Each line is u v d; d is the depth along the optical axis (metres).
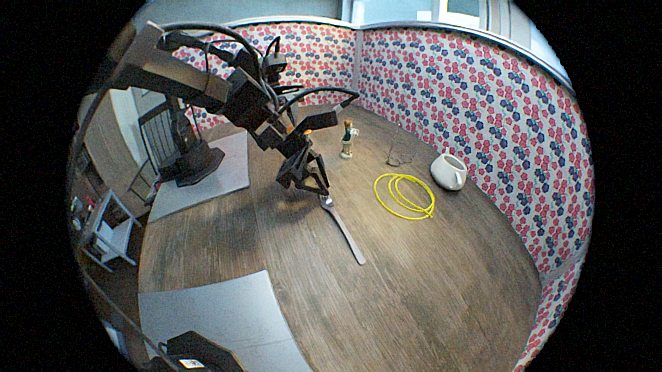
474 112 0.338
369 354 0.130
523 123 0.167
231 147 0.474
